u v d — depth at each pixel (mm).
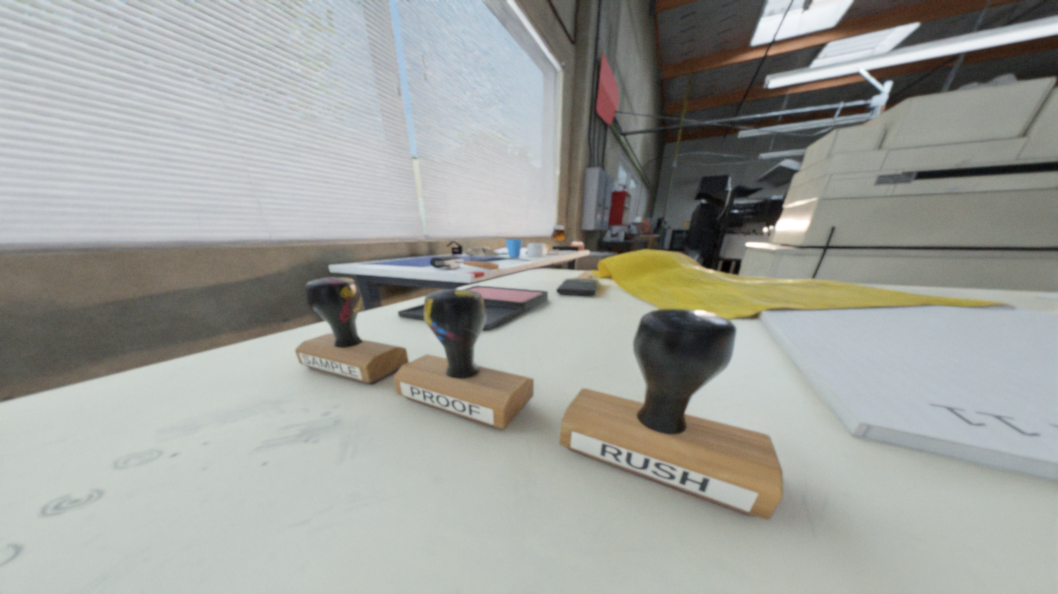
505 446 115
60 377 601
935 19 4903
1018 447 101
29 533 83
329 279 157
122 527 84
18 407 145
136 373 181
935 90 7919
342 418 134
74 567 74
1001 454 100
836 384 144
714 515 86
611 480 99
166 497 94
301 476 102
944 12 4805
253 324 871
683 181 11724
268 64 815
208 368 187
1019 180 884
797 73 3128
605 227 3704
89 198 606
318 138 953
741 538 80
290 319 956
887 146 991
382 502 91
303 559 76
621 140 4582
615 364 186
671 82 7330
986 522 83
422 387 134
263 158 843
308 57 891
